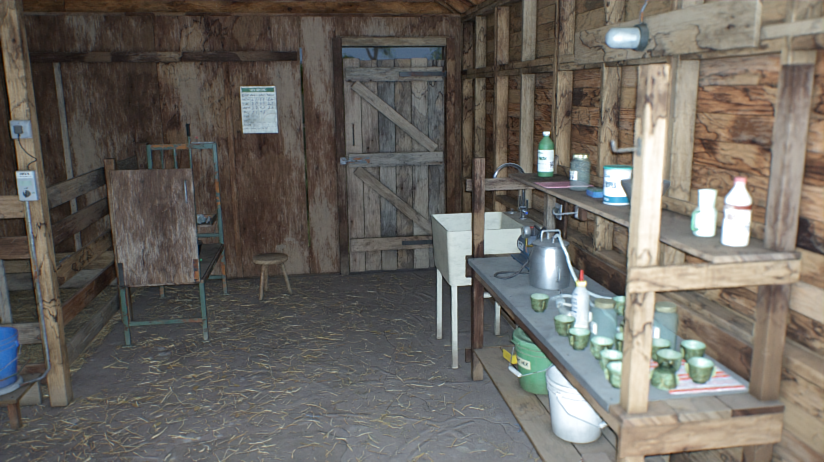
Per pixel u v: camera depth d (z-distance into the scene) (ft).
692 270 5.961
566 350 7.758
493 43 17.003
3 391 10.994
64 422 11.191
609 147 10.316
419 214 19.964
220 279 19.647
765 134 6.979
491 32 17.131
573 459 8.686
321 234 19.805
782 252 6.102
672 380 6.672
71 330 15.482
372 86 19.053
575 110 11.937
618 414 6.244
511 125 15.768
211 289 18.661
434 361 13.523
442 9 19.222
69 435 10.761
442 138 19.675
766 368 6.383
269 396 12.055
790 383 6.776
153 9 18.049
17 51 10.494
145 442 10.514
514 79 15.395
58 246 18.717
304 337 14.941
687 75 8.085
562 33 11.773
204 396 12.088
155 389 12.401
